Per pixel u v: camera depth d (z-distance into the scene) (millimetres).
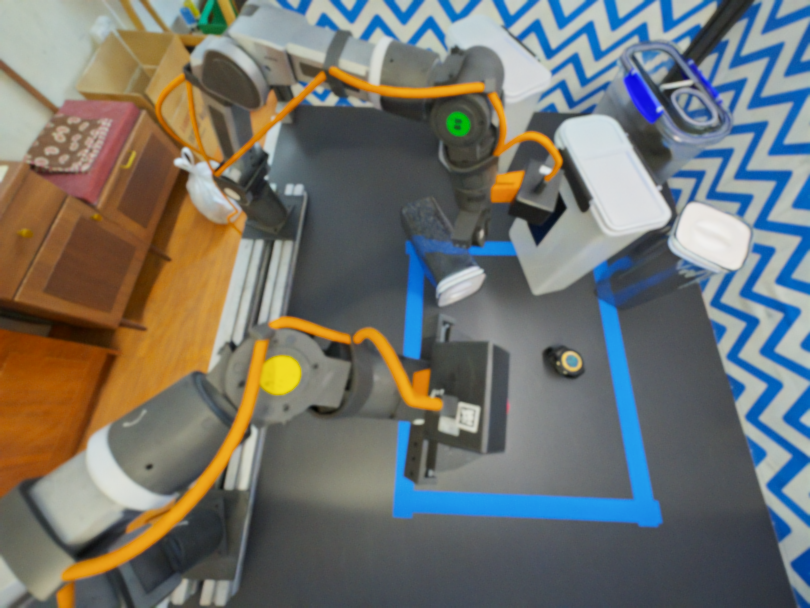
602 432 578
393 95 242
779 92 542
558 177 346
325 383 192
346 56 276
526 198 335
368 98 298
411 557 511
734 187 614
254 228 667
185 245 1520
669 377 613
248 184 521
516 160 796
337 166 785
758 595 498
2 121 1113
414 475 239
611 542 520
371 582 500
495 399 173
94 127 1160
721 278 634
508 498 540
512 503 538
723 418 588
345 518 529
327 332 196
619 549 517
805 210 500
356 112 848
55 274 989
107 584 307
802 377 497
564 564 510
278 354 175
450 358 191
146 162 1295
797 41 518
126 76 1472
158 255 1415
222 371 171
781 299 529
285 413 179
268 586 497
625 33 673
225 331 596
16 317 1073
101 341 1356
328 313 653
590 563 510
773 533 526
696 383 610
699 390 605
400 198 753
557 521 530
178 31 1865
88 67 1313
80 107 1211
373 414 220
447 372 189
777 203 539
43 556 136
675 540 522
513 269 691
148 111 1344
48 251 969
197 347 1350
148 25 1666
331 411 208
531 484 548
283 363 176
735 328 603
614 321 651
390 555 512
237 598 491
